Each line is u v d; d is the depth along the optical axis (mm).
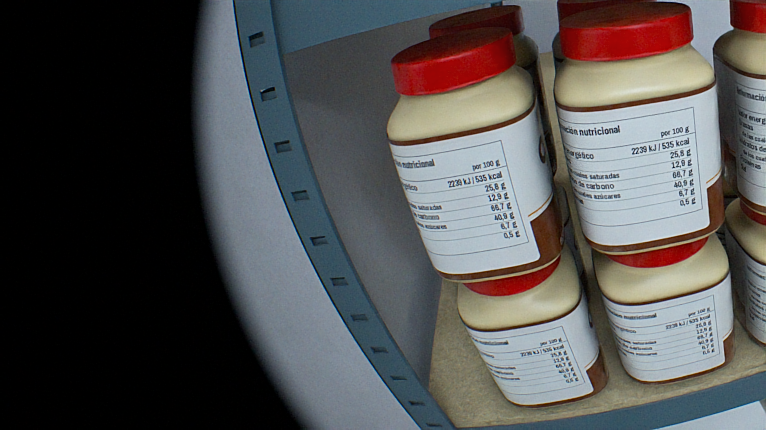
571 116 318
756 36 375
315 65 352
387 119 554
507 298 344
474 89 295
